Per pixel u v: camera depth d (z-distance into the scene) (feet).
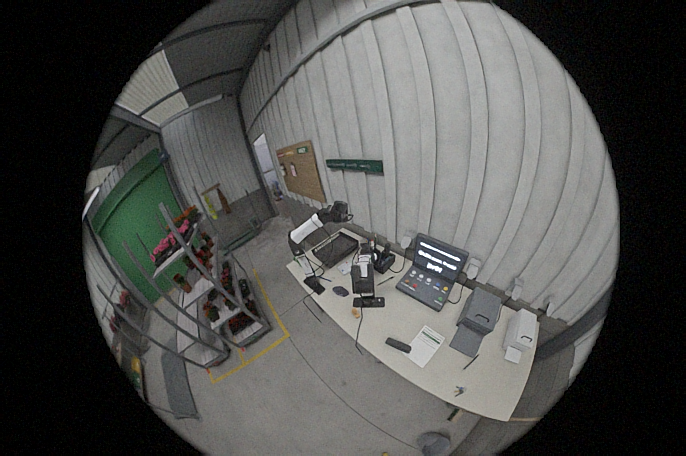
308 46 1.920
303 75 2.666
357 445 1.226
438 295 2.592
